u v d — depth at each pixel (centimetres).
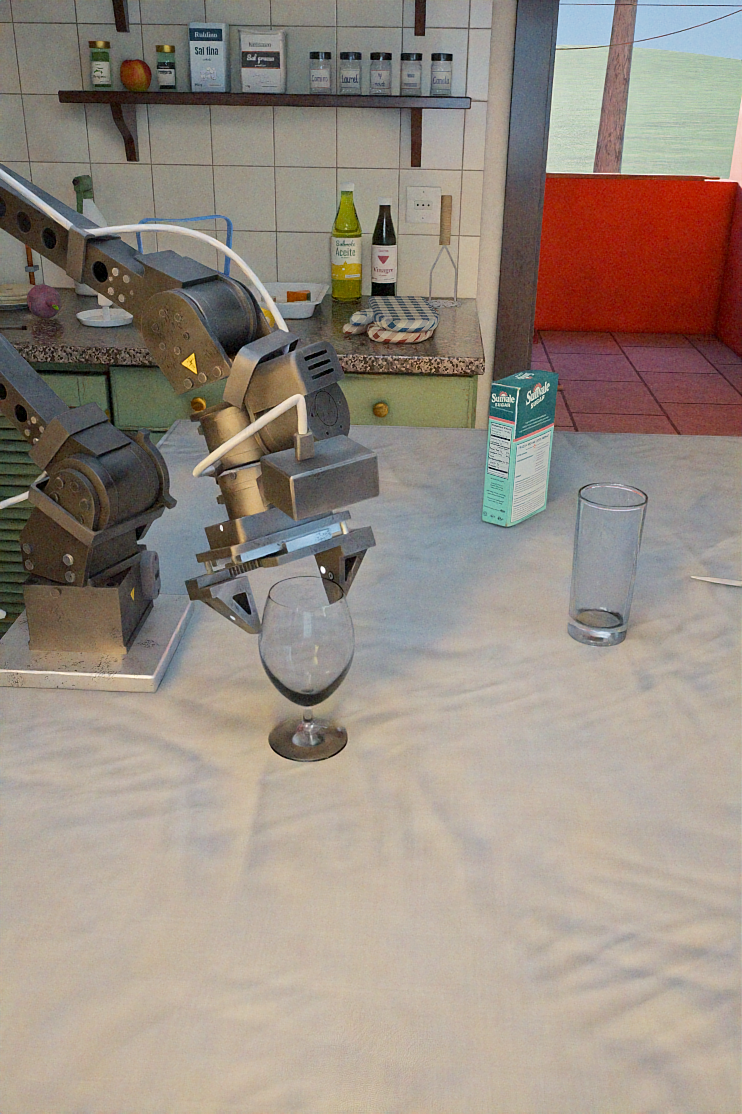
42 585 89.5
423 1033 57.6
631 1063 56.1
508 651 96.9
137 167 248.2
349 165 245.1
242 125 242.8
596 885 68.6
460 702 88.7
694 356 587.2
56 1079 54.7
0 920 65.0
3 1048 56.4
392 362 201.2
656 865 70.4
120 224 254.1
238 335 77.0
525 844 72.2
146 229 78.0
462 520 126.1
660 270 626.3
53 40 237.7
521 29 230.6
